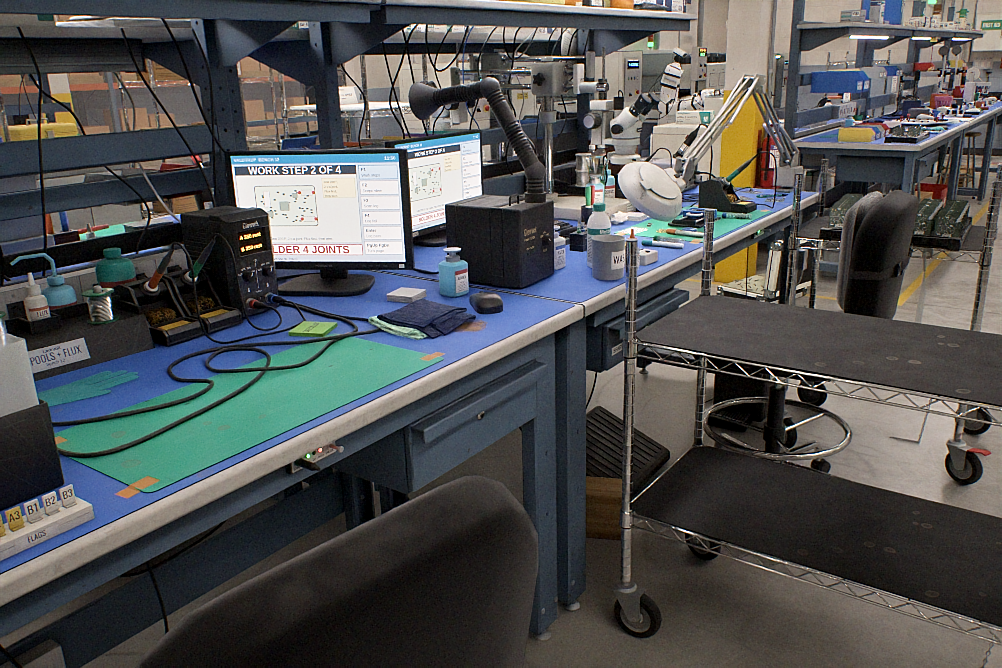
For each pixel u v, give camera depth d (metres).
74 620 1.788
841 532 1.910
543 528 2.009
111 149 1.857
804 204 3.122
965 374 1.628
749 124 5.024
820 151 5.135
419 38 2.775
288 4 1.782
